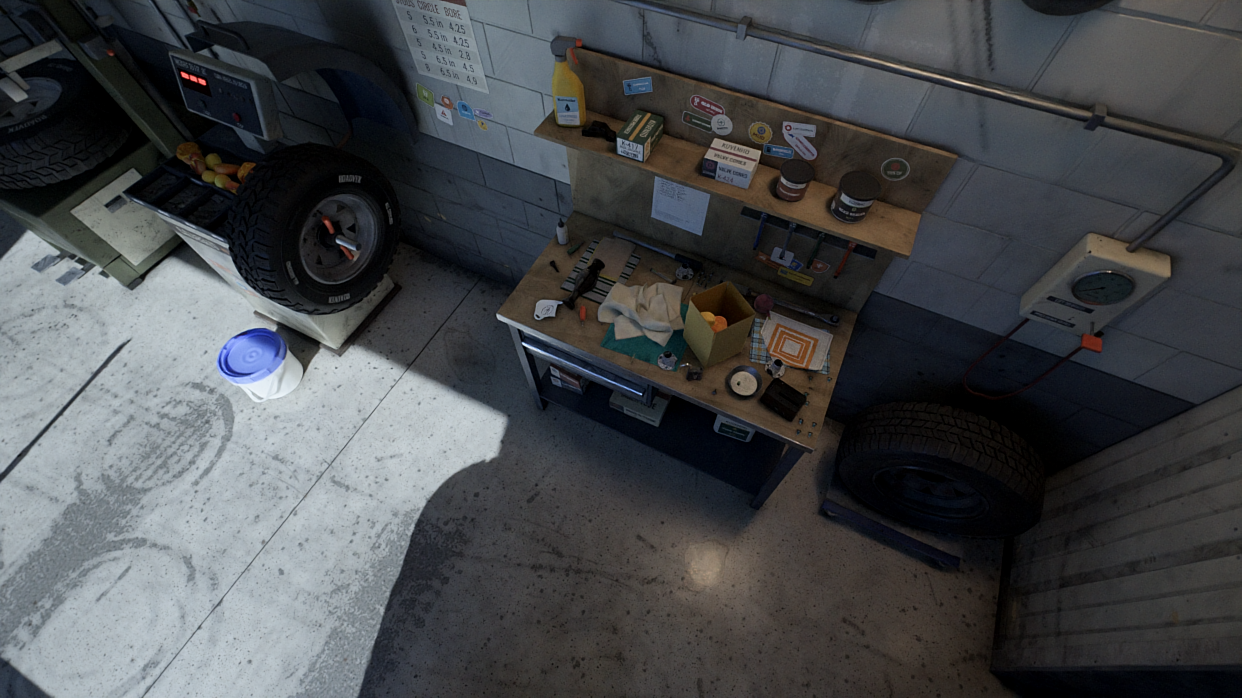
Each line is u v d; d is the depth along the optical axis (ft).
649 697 7.025
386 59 7.061
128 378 9.472
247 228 6.650
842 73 4.644
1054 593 6.598
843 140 4.978
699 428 8.379
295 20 7.274
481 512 8.270
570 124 5.837
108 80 8.553
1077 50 3.811
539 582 7.750
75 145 8.702
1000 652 7.119
